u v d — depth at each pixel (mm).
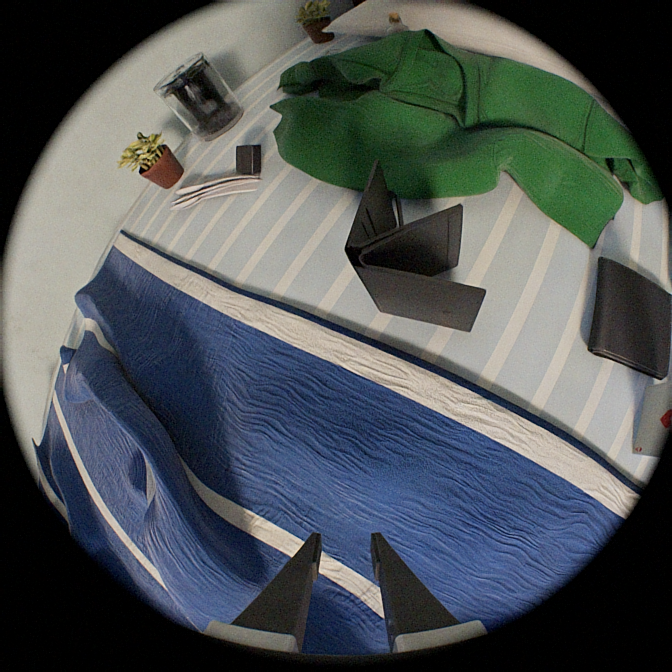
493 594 160
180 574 161
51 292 455
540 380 210
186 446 280
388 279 185
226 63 503
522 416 204
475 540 180
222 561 173
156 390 287
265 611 63
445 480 204
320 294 286
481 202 265
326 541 217
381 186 219
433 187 256
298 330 277
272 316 288
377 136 292
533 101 214
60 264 452
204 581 160
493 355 229
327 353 263
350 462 213
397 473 207
